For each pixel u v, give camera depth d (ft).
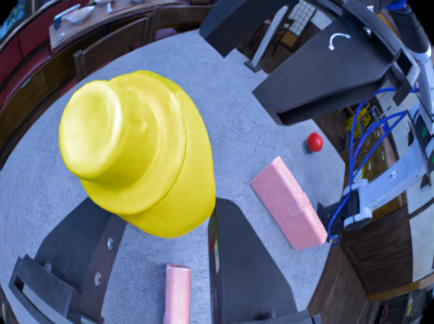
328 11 0.181
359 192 0.970
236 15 0.268
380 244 2.997
